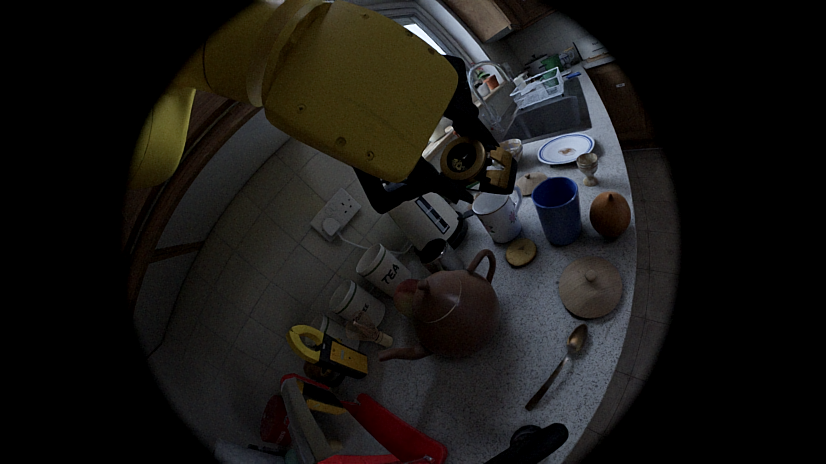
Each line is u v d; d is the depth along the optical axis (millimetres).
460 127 132
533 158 437
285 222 468
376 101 77
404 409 240
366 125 83
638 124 485
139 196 87
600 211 163
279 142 399
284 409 362
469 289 221
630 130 582
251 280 428
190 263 310
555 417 102
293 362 498
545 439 55
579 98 398
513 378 175
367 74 67
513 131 728
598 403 76
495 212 300
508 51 1035
